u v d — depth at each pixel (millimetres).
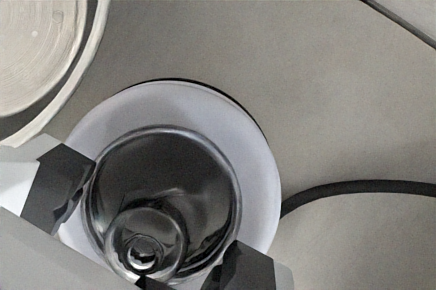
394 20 152
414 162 155
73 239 119
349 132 163
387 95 155
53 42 195
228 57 175
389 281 164
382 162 160
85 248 119
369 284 168
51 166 86
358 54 157
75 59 191
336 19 158
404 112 154
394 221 161
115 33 189
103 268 50
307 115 168
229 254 88
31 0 195
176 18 179
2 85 206
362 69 157
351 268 170
